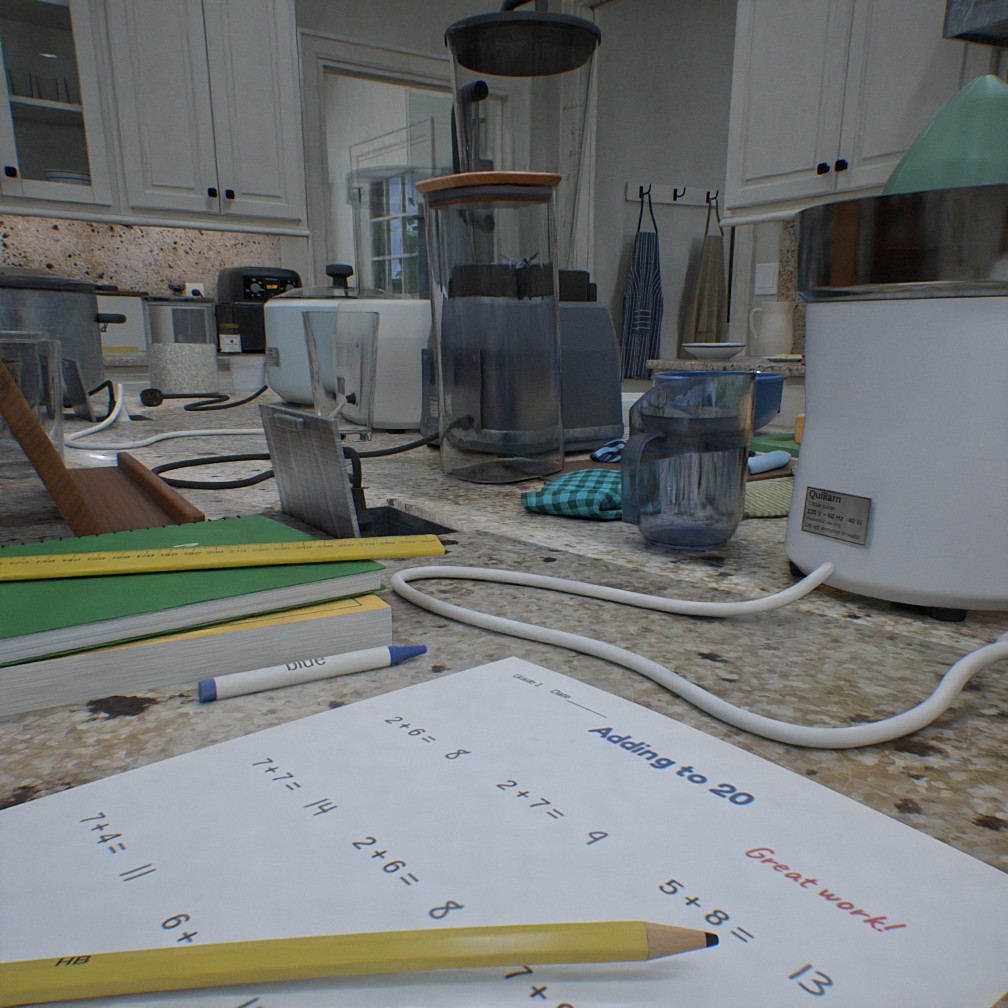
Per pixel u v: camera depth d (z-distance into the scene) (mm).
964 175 452
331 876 245
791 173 3087
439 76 4328
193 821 273
